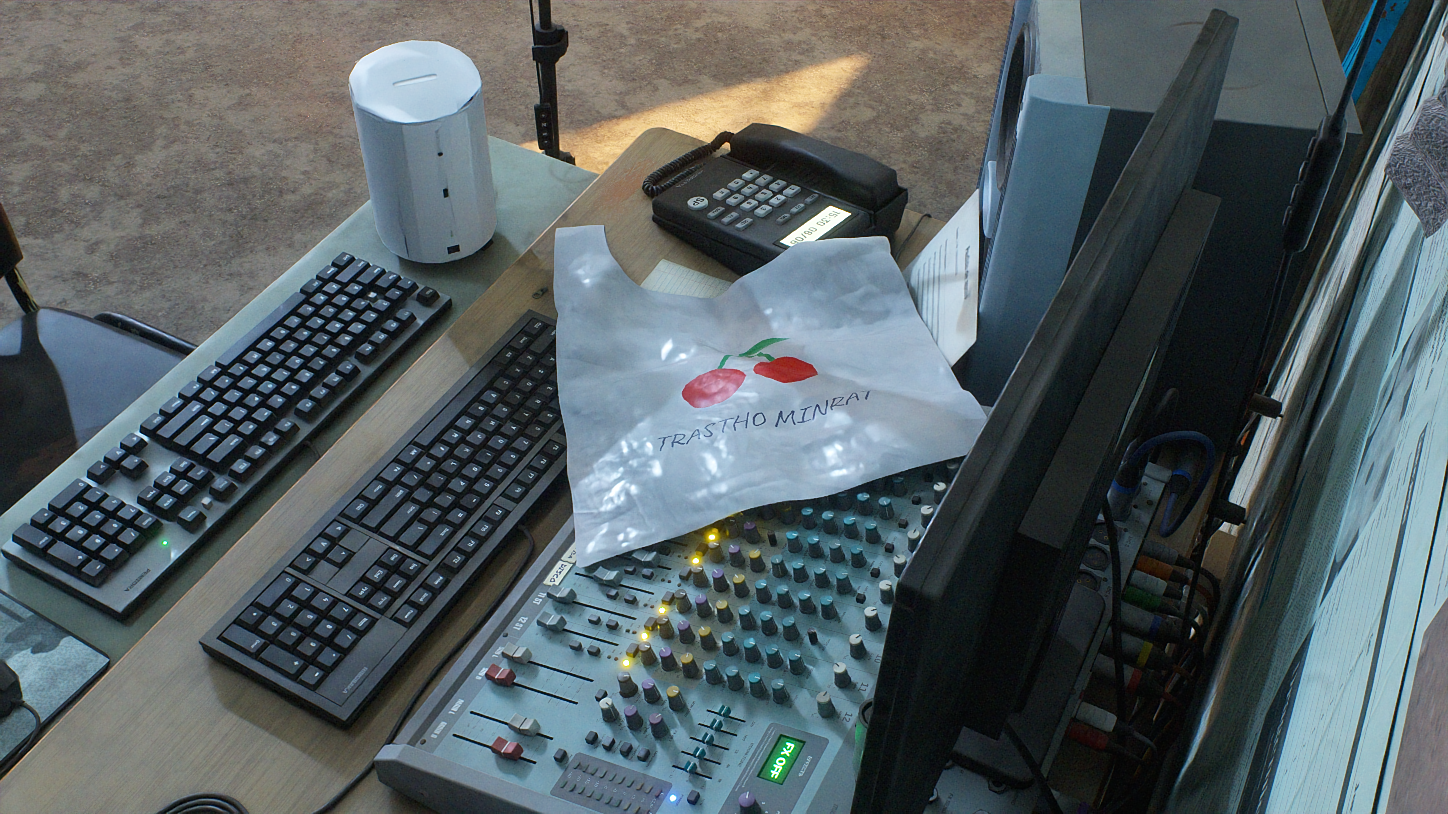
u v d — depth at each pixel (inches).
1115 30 44.10
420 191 53.76
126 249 101.36
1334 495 27.57
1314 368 48.01
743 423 45.40
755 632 39.92
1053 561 25.81
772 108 116.78
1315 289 72.33
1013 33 47.92
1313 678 20.84
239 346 52.20
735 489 43.01
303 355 52.05
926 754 26.97
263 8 124.15
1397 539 18.46
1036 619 27.05
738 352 51.73
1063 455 27.11
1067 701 37.07
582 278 53.33
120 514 46.56
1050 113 41.39
